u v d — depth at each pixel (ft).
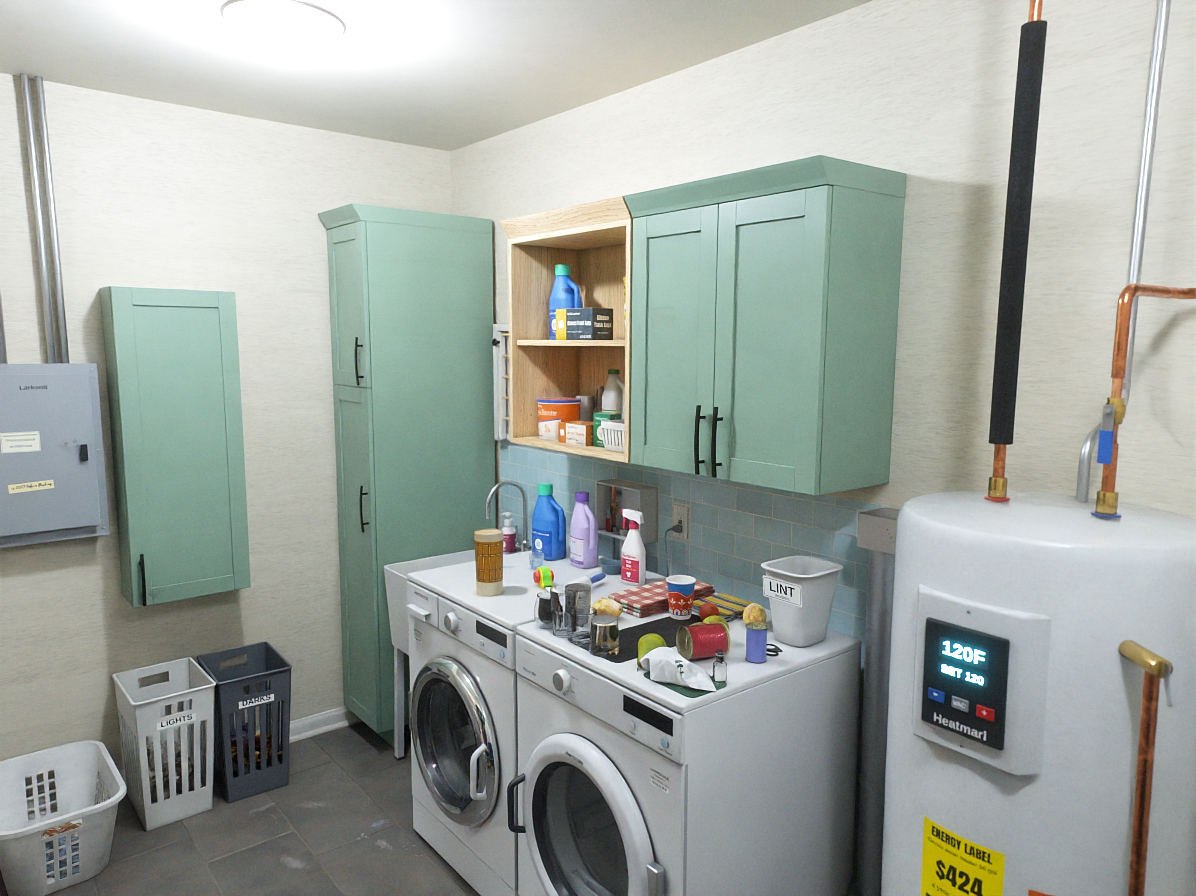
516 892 8.425
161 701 10.188
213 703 10.583
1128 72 5.949
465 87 9.882
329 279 12.047
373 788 11.233
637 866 6.602
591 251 10.609
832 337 6.863
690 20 7.816
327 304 12.241
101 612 10.862
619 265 10.210
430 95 10.216
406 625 11.225
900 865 5.628
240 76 9.603
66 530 10.251
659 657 6.760
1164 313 5.880
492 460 12.701
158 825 10.393
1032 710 4.770
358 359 11.551
